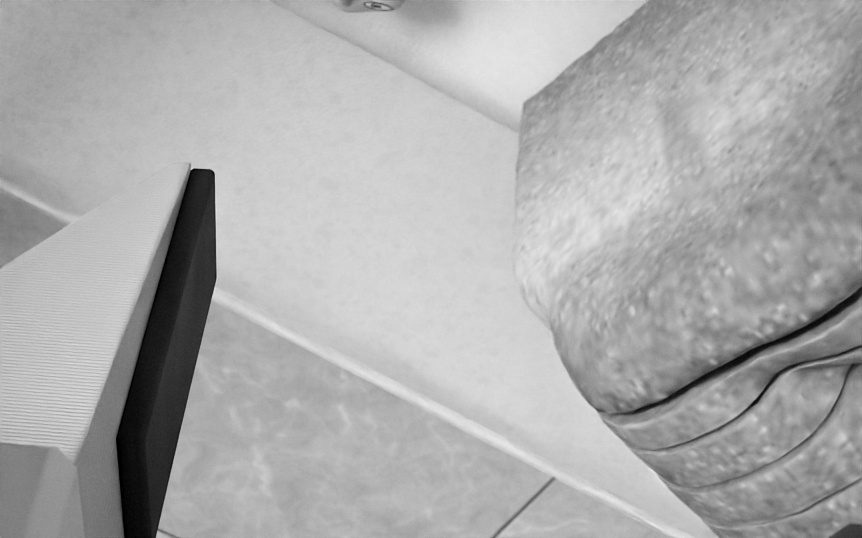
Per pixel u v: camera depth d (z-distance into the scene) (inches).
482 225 19.48
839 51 13.69
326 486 61.02
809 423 14.16
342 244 19.75
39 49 18.02
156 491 5.03
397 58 17.91
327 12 17.54
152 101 18.47
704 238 13.76
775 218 13.22
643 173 15.14
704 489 14.98
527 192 16.68
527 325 20.47
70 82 18.31
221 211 19.49
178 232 5.36
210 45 17.94
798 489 14.44
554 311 15.19
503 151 18.76
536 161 16.93
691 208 14.21
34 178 19.33
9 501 3.88
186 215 5.42
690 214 14.17
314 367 57.19
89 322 4.75
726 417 14.25
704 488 14.99
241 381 57.75
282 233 19.67
